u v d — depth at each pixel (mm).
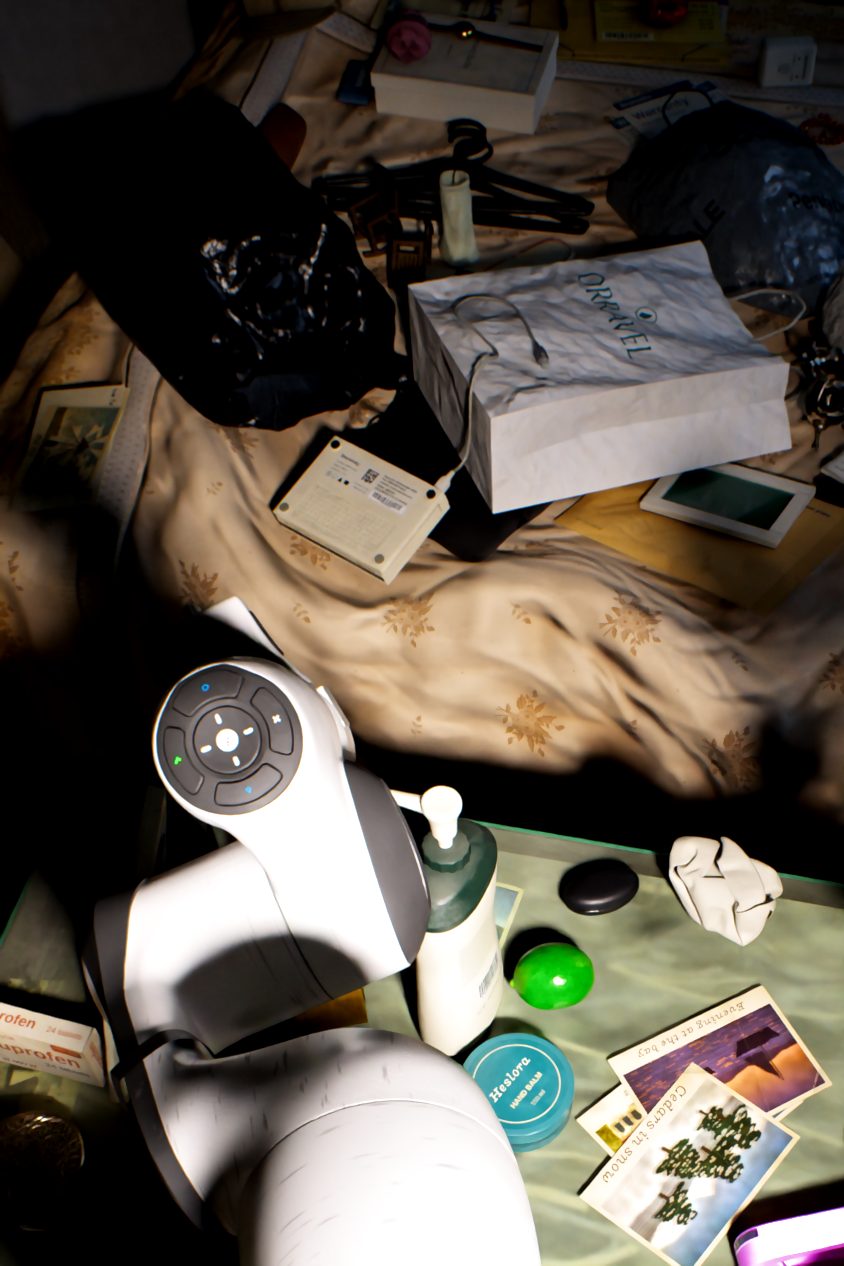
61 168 1887
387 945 724
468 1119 526
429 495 1706
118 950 701
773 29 2406
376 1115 508
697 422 1807
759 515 1790
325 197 2138
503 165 2193
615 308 1826
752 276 2030
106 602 1749
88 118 2463
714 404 1805
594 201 2157
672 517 1799
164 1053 627
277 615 1720
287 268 1810
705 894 1162
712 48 2350
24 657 1826
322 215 1803
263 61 2233
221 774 661
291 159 2124
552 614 1689
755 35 2395
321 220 1797
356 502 1724
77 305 1995
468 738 1796
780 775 1705
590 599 1675
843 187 2094
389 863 716
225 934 705
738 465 1842
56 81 2390
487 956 1072
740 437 1835
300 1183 490
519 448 1702
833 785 1717
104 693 1846
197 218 1766
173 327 1801
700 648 1691
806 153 2061
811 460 1903
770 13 2428
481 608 1690
